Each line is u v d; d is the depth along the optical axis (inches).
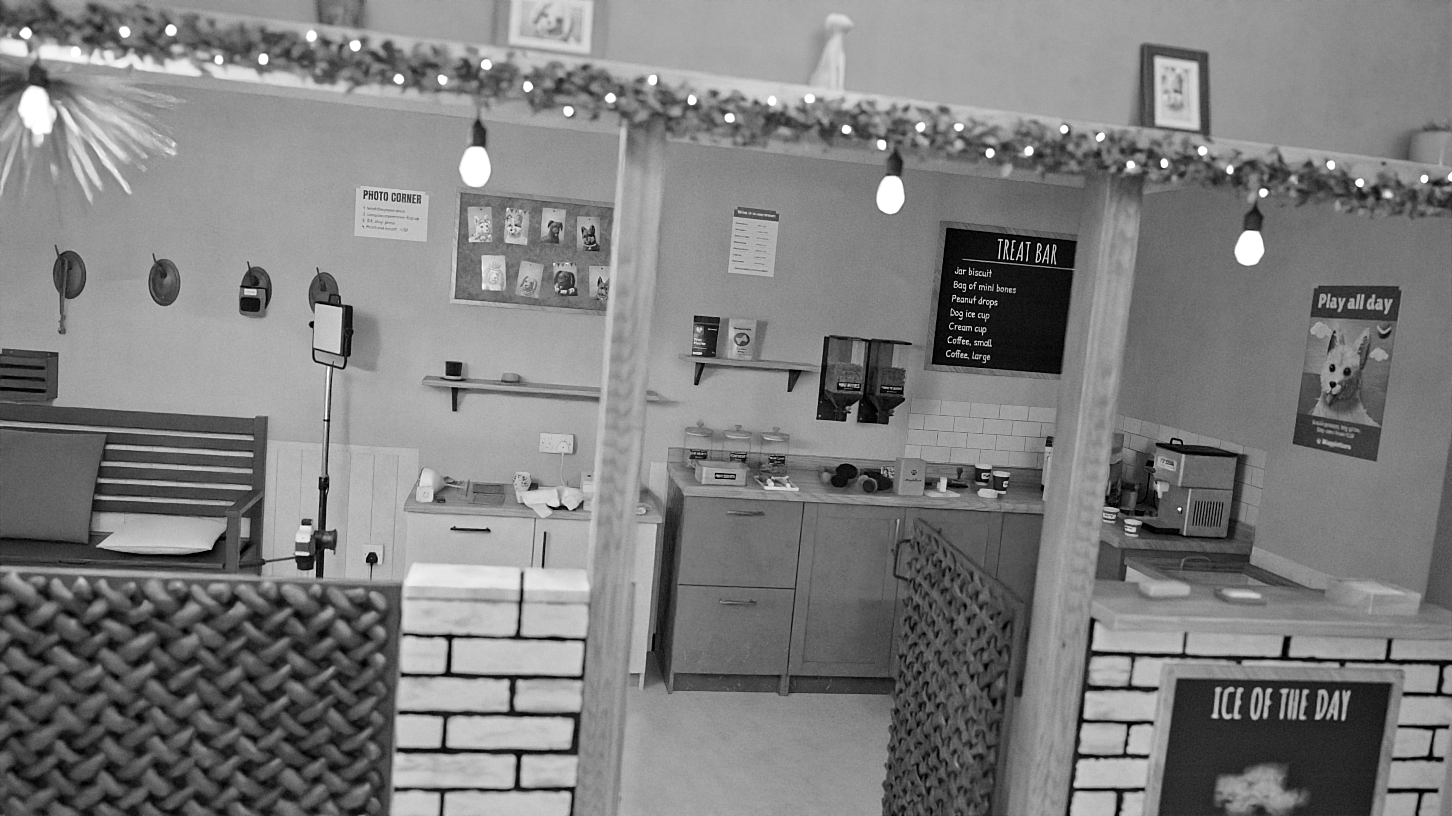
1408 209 88.45
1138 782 98.90
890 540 184.80
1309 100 93.47
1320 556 155.37
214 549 177.13
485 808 88.42
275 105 179.48
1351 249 153.42
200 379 182.69
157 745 83.24
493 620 86.62
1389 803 104.07
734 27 84.16
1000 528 188.12
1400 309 144.11
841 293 200.39
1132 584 104.34
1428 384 138.86
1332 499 153.82
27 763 81.85
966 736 110.84
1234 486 174.51
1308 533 158.01
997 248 204.06
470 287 188.13
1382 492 145.05
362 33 74.03
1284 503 163.34
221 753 85.02
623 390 87.33
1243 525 171.08
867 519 183.94
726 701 181.20
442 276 187.53
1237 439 174.98
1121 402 209.45
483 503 174.91
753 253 196.53
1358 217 152.52
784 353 199.90
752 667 183.26
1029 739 99.73
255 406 184.77
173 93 176.56
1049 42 88.76
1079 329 95.70
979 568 113.02
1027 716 100.39
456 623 86.13
